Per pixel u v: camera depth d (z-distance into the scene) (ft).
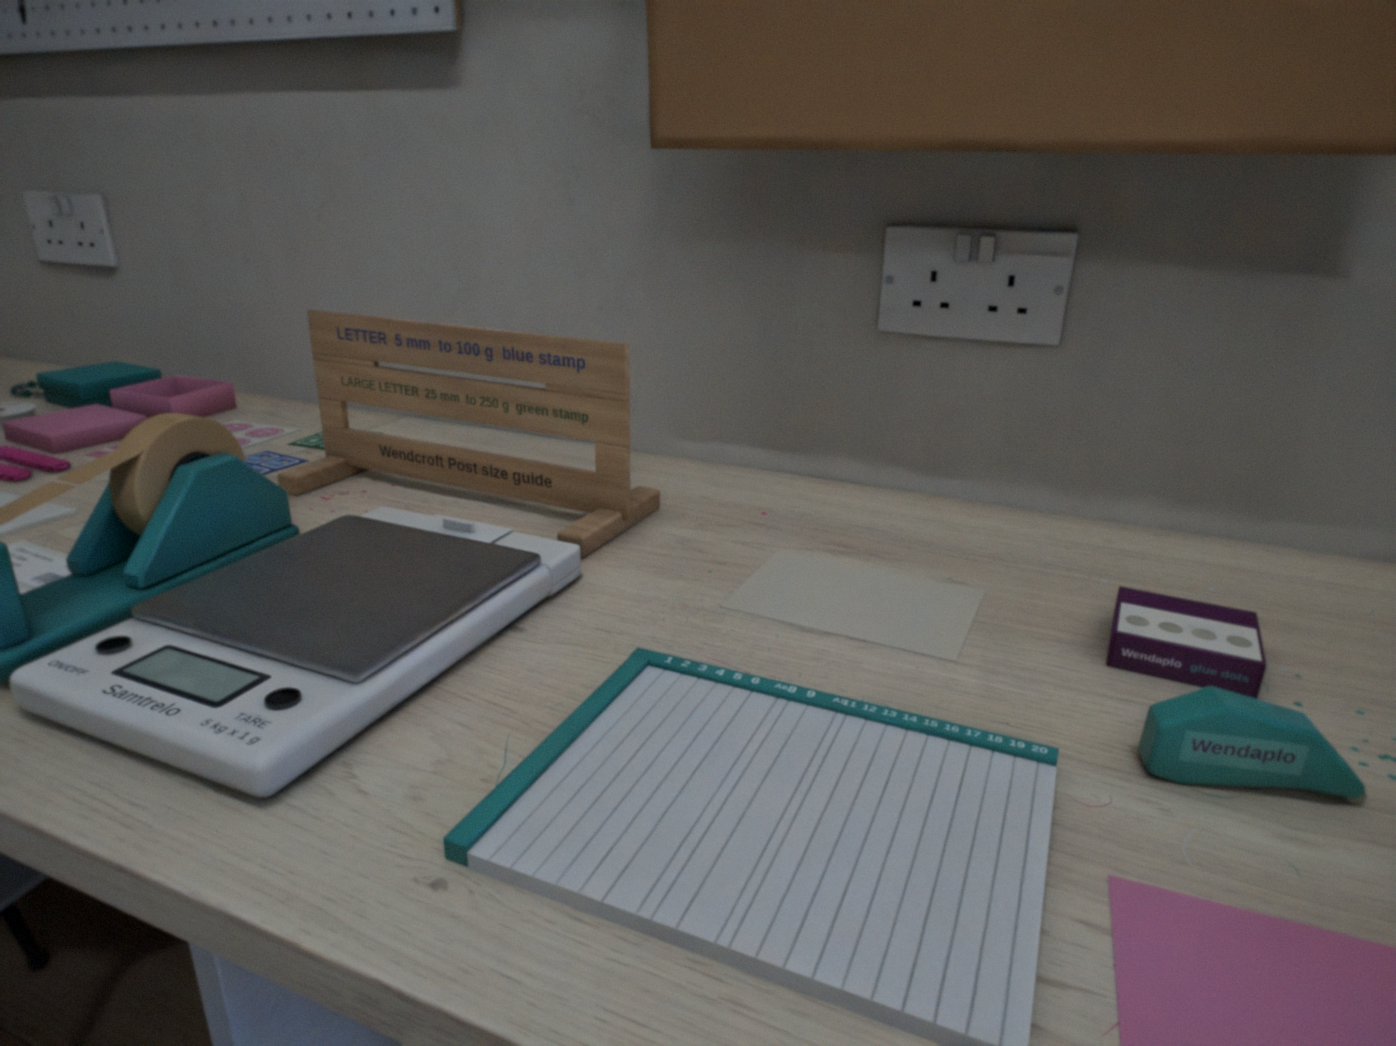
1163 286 2.195
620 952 1.039
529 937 1.057
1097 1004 0.985
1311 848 1.225
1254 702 1.322
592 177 2.710
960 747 1.383
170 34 3.081
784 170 2.474
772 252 2.560
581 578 1.996
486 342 2.244
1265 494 2.247
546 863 1.134
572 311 2.883
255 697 1.370
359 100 2.958
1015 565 2.109
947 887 1.109
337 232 3.166
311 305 3.321
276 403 3.420
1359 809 1.304
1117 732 1.475
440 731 1.441
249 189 3.266
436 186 2.942
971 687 1.597
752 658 1.679
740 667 1.647
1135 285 2.218
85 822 1.227
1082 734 1.468
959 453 2.524
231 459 1.899
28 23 3.334
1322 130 1.659
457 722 1.466
